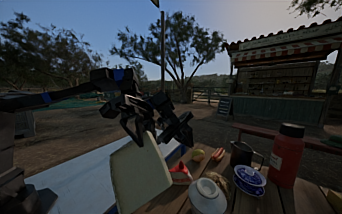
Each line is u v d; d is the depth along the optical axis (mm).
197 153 530
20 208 327
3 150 302
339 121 3825
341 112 4137
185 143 351
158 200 363
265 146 2090
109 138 2347
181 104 7490
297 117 3434
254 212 331
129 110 239
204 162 553
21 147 1961
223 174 477
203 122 3541
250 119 3951
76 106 6218
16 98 247
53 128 2883
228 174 477
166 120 368
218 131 2804
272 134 1610
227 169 507
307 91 4570
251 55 3457
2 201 318
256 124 3395
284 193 393
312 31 2900
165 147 787
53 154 1768
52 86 34563
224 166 526
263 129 1808
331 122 3690
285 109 3580
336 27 2666
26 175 1343
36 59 7006
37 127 2937
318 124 3179
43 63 7302
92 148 1956
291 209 340
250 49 3937
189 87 8184
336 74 2875
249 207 345
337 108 4192
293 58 4719
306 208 344
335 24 2669
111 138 2343
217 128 3014
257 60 5253
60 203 400
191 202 286
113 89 323
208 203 267
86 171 554
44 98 275
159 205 348
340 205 336
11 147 319
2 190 319
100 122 3423
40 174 532
